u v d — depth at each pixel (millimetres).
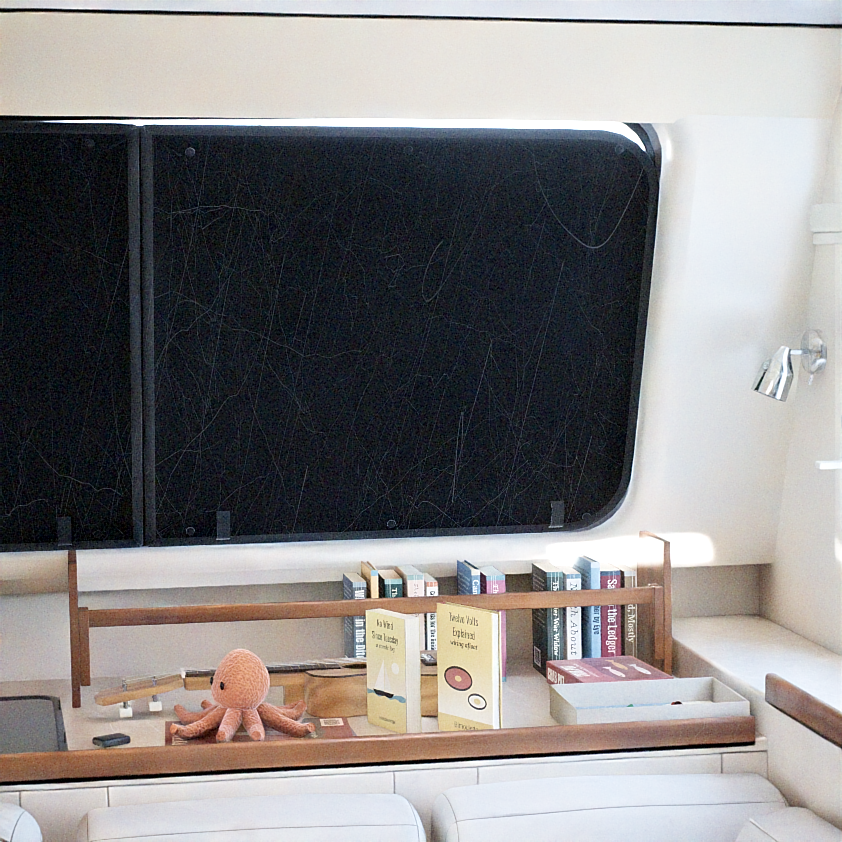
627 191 3476
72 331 3429
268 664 3341
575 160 3437
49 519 3571
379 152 3379
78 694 3400
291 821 2843
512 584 3767
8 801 2942
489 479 3665
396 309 3501
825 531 3492
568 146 3425
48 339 3428
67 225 3350
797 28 3275
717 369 3572
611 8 3224
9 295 3385
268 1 3141
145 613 3425
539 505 3702
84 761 2956
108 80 3186
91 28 3119
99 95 3203
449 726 3179
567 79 3289
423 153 3392
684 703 3305
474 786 2980
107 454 3535
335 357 3522
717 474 3661
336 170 3381
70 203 3335
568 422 3641
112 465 3545
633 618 3595
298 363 3516
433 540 3678
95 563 3557
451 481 3656
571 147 3426
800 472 3604
